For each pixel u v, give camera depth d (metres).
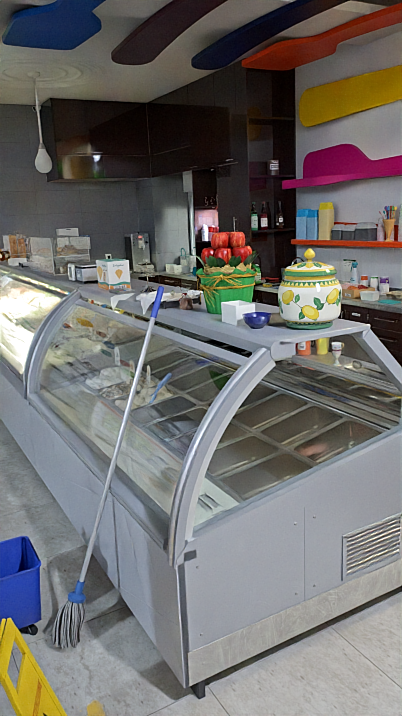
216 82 6.100
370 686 2.155
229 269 2.474
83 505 2.935
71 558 3.055
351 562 2.372
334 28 4.528
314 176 5.828
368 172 4.976
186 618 2.015
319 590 2.319
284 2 3.939
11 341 4.870
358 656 2.300
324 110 5.496
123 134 7.542
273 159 6.189
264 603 2.184
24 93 6.759
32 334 4.999
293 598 2.255
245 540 2.080
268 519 2.115
